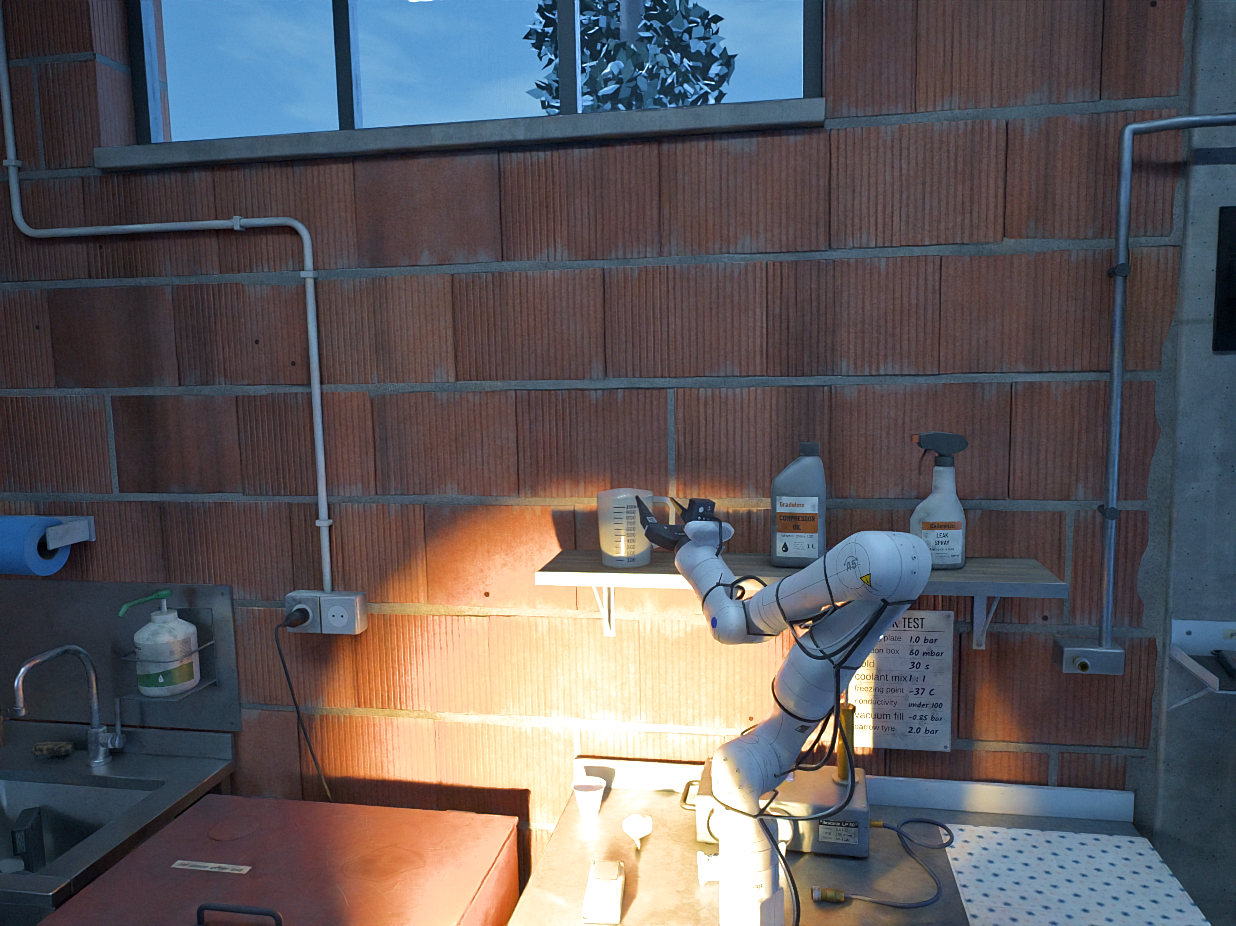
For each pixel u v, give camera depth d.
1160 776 1.762
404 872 1.603
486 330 1.915
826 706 1.260
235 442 2.053
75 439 2.123
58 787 2.084
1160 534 1.725
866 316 1.775
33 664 1.929
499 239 1.887
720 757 1.361
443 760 2.053
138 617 2.140
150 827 1.848
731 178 1.790
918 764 1.863
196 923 1.464
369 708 2.073
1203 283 1.644
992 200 1.709
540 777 2.015
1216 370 1.657
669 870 1.631
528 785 2.022
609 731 1.973
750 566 1.746
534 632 1.976
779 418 1.829
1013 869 1.610
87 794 2.072
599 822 1.804
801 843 1.663
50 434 2.134
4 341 2.126
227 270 2.005
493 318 1.909
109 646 2.164
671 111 1.769
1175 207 1.655
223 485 2.070
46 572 2.032
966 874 1.597
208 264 2.012
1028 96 1.677
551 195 1.857
